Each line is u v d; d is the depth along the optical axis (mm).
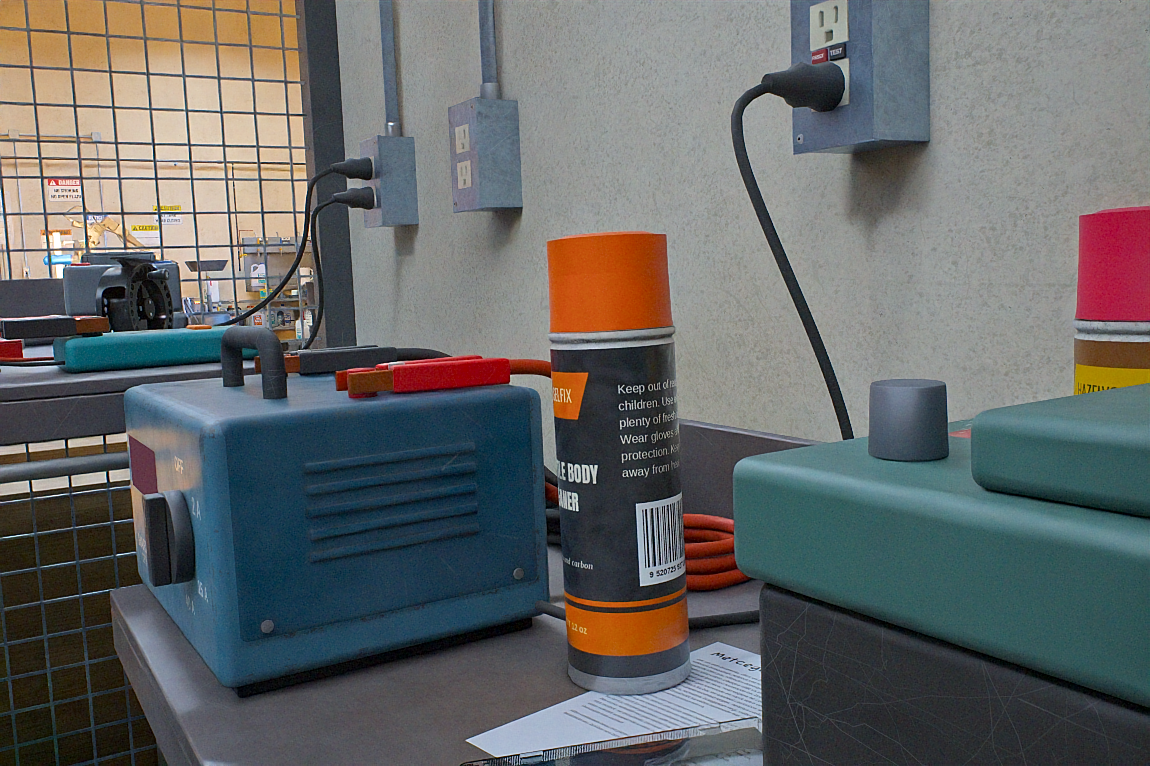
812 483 228
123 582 1657
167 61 12867
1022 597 186
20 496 1570
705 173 870
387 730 506
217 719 527
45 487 1606
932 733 210
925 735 212
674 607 539
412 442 582
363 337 1642
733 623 633
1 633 1573
